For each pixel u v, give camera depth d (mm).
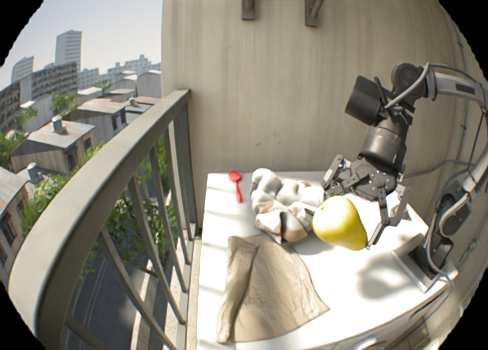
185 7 546
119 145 245
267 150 794
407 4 496
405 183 918
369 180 305
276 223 424
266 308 321
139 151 258
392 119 291
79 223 126
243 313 312
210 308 320
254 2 554
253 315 309
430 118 761
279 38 617
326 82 690
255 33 607
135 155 245
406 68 240
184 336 452
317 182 677
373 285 338
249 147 784
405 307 271
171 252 499
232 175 694
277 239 433
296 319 298
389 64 653
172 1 529
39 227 110
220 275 384
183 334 457
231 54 635
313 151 807
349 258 407
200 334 275
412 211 527
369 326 261
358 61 654
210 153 784
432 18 493
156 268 369
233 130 752
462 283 540
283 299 336
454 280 640
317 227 284
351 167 327
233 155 794
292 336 271
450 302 586
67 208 135
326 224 271
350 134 784
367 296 318
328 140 790
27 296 56
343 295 330
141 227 323
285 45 629
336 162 342
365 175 303
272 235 453
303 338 266
